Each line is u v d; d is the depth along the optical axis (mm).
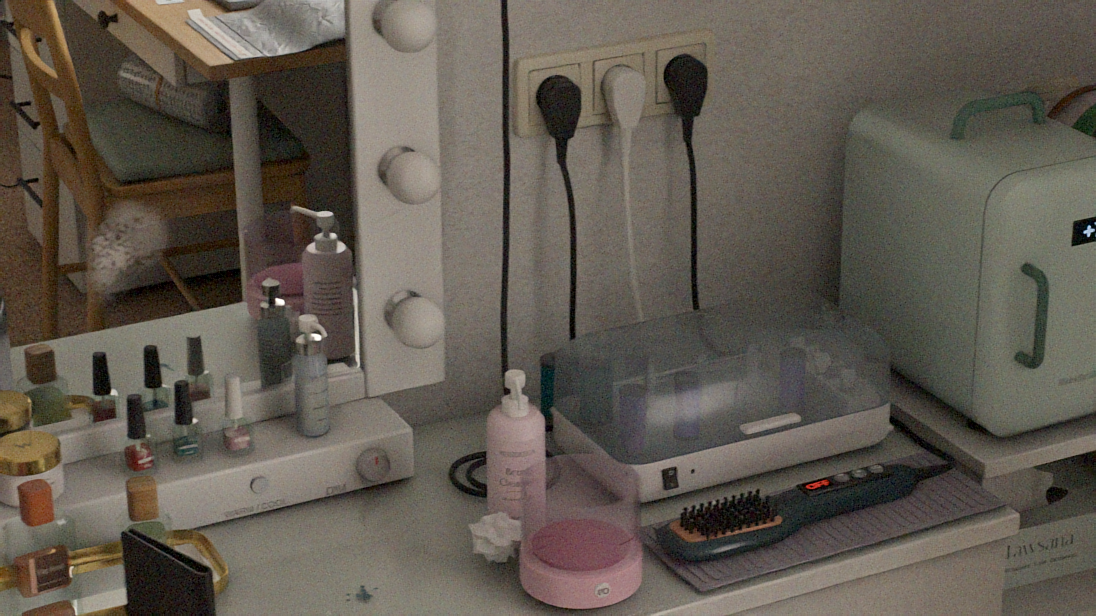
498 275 2376
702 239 2476
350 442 2207
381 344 2275
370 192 2212
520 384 2092
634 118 2344
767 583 2075
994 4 2544
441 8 2242
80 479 2141
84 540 2113
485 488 2222
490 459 2114
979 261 2238
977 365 2273
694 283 2442
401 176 2166
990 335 2246
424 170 2168
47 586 2019
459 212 2329
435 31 2130
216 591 2044
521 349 2420
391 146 2205
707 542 2081
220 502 2163
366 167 2201
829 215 2542
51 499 1998
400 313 2230
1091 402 2320
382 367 2285
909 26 2502
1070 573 2505
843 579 2114
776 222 2512
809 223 2533
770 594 2080
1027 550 2469
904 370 2394
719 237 2485
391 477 2239
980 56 2560
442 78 2268
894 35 2497
